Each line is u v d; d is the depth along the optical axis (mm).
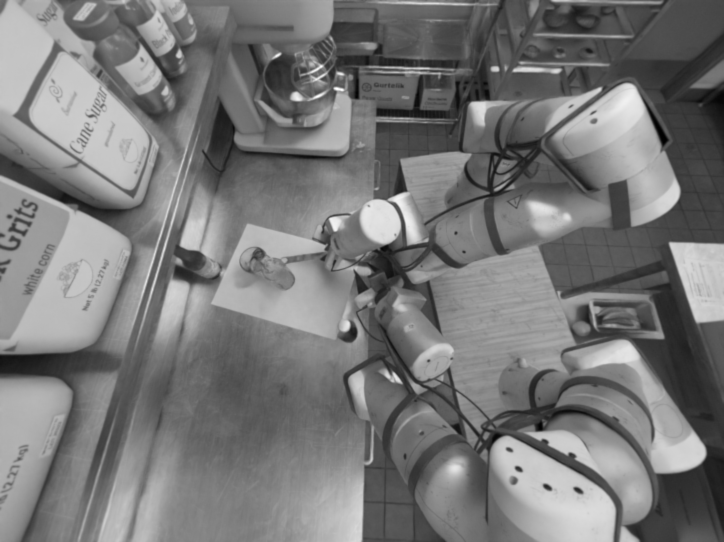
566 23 1311
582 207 403
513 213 447
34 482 291
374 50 1752
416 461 370
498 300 943
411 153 2177
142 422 729
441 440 377
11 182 260
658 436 448
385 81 1884
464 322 919
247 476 742
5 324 258
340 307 886
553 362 878
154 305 395
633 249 1910
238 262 936
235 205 1008
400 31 1805
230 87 871
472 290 954
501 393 842
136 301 370
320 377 820
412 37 1786
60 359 347
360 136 1108
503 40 1827
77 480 306
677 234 1946
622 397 386
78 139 322
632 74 2252
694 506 1083
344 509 718
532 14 1333
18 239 262
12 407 270
